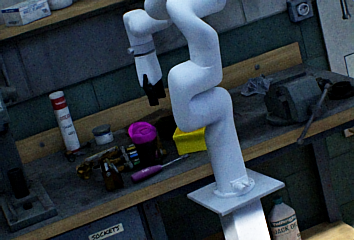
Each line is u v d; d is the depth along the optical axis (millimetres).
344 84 2874
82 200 2571
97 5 2846
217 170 2388
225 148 2355
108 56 3144
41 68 3068
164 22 2574
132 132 2647
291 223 3373
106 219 2534
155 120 3045
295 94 2605
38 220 2487
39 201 2582
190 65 2256
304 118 2612
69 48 3088
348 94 2818
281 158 3480
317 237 3455
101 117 3159
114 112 3172
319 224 3562
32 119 3096
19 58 3037
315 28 3410
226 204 2349
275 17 3340
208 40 2221
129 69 3181
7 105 3057
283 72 3338
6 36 2765
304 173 3531
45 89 3089
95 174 2688
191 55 2264
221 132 2342
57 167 2951
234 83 3314
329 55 3431
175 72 2245
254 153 2643
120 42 3148
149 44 2645
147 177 2594
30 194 2612
